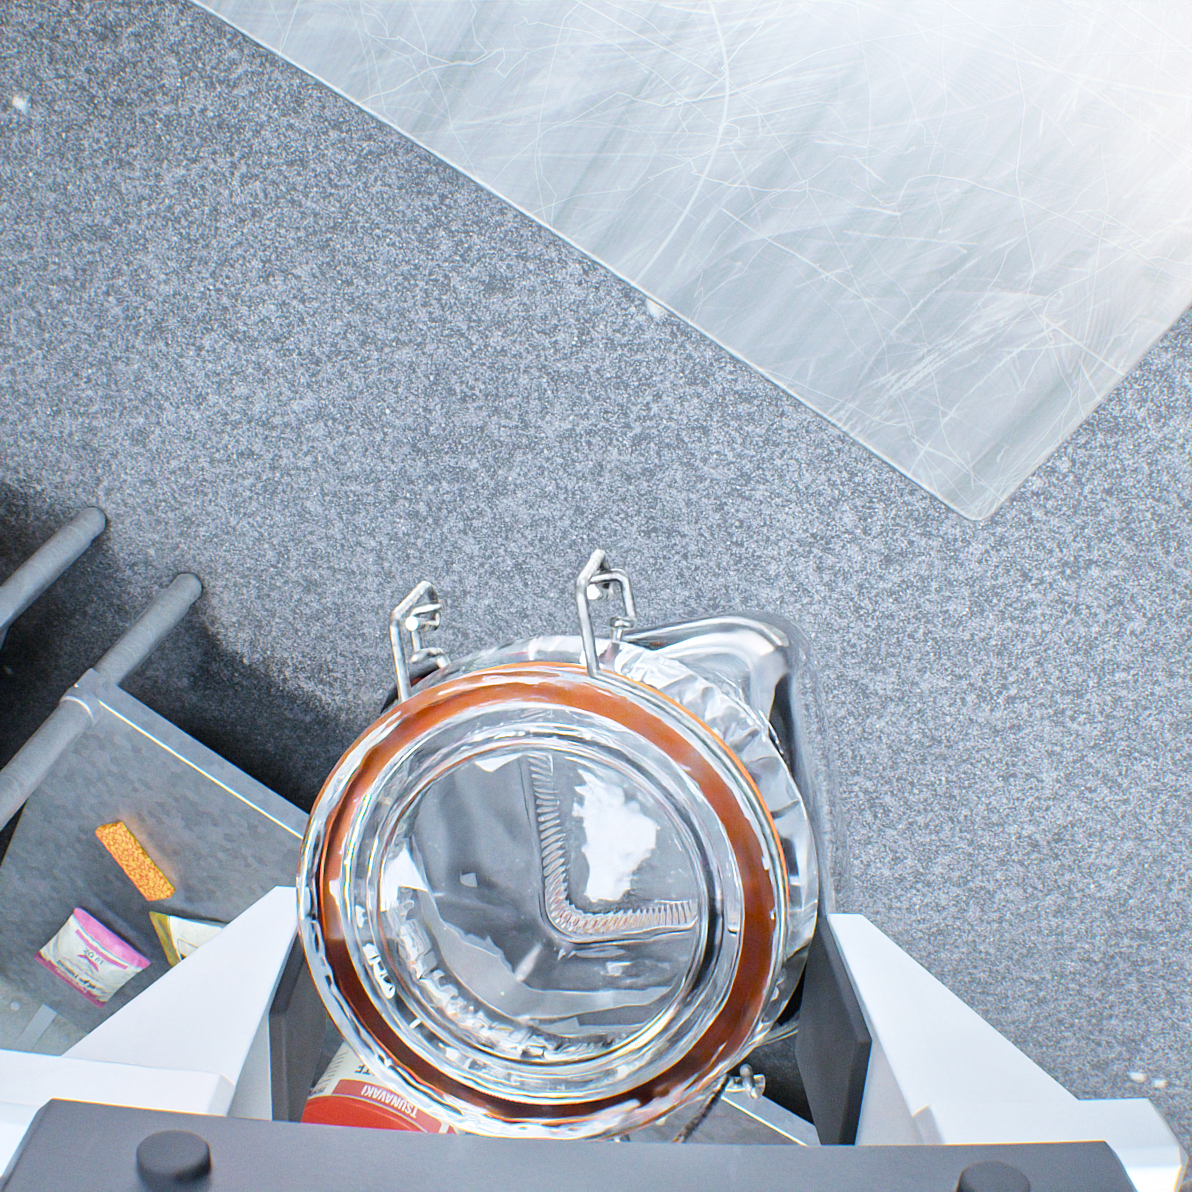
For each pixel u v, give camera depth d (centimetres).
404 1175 11.3
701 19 42.8
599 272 143.6
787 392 49.2
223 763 165.4
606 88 44.9
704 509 155.4
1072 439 138.2
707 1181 11.5
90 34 144.2
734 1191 11.3
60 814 176.8
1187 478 136.6
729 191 45.7
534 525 163.0
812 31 42.0
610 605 166.1
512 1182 11.3
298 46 47.0
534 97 45.8
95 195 155.4
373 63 46.7
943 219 44.1
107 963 186.4
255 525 175.2
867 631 157.8
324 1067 190.8
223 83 143.3
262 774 200.3
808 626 159.7
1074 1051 185.0
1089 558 144.8
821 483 149.4
